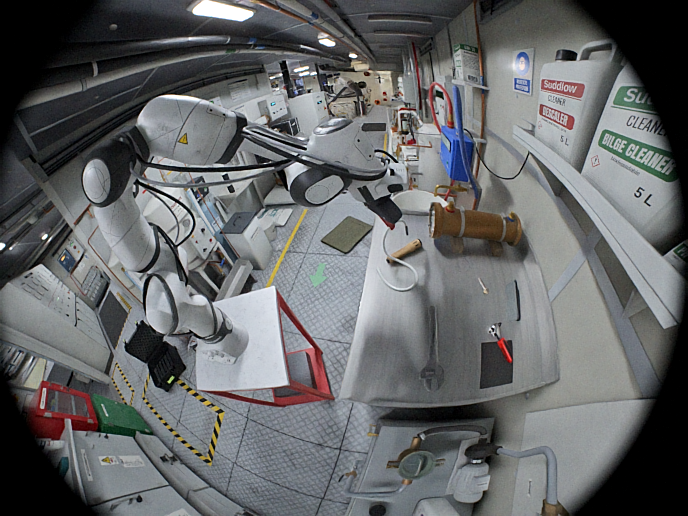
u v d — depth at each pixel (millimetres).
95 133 380
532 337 380
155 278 335
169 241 372
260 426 1017
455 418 779
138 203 1001
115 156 118
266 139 230
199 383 517
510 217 537
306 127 2934
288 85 2428
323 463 800
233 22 401
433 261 661
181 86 955
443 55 957
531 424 208
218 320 514
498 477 177
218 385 517
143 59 214
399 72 4752
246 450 857
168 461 484
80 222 460
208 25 321
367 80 7036
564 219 297
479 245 665
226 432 953
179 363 1289
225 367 564
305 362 1117
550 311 341
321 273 1860
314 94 2530
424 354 470
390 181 383
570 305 250
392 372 457
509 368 355
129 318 1800
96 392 808
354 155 325
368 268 689
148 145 170
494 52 323
